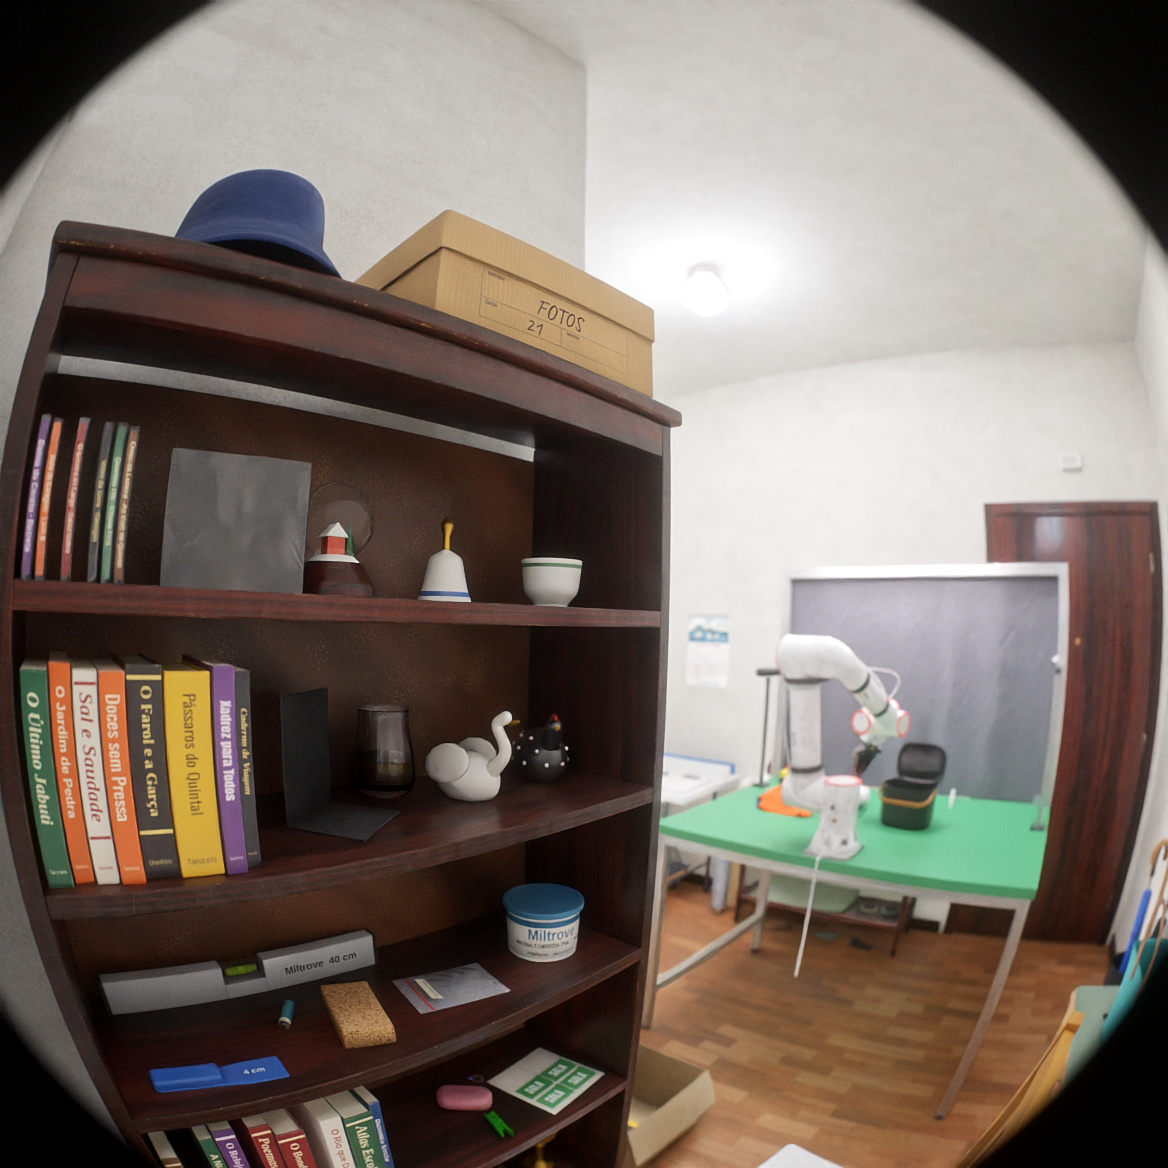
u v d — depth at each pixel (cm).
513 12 96.5
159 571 61.3
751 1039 190.7
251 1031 53.2
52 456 35.0
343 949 72.2
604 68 118.4
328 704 77.8
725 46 104.1
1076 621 219.6
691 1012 215.3
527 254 67.0
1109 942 178.0
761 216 184.7
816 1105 142.7
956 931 244.6
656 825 86.6
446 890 90.5
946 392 266.3
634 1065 85.6
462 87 92.0
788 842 181.7
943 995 192.3
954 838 165.5
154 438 59.9
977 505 257.6
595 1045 89.7
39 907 30.3
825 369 314.4
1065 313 189.1
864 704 174.6
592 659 94.4
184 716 43.6
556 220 111.7
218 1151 37.2
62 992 29.8
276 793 71.3
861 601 248.8
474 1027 62.7
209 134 59.5
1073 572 221.2
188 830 43.0
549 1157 87.0
